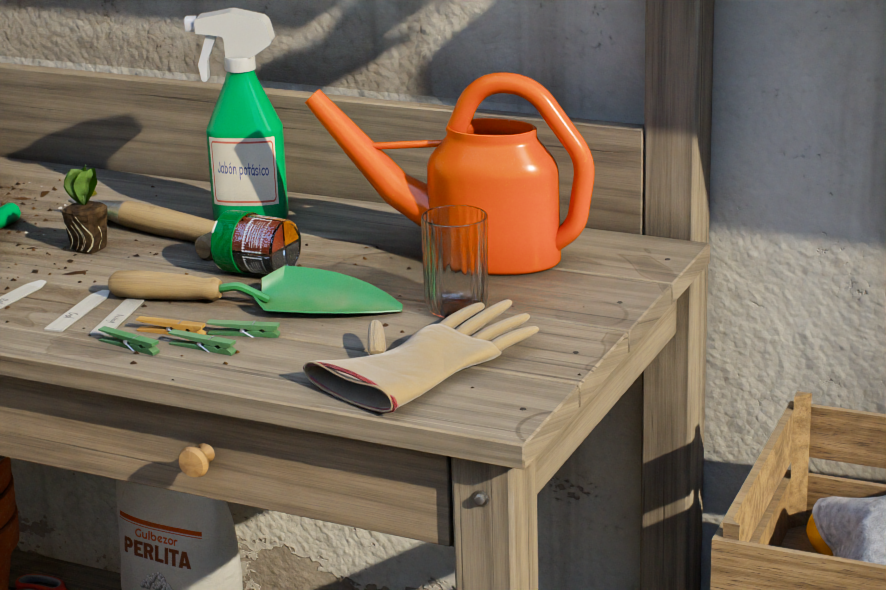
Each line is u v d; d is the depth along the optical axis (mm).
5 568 2347
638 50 2038
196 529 2273
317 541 2481
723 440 2165
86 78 2289
